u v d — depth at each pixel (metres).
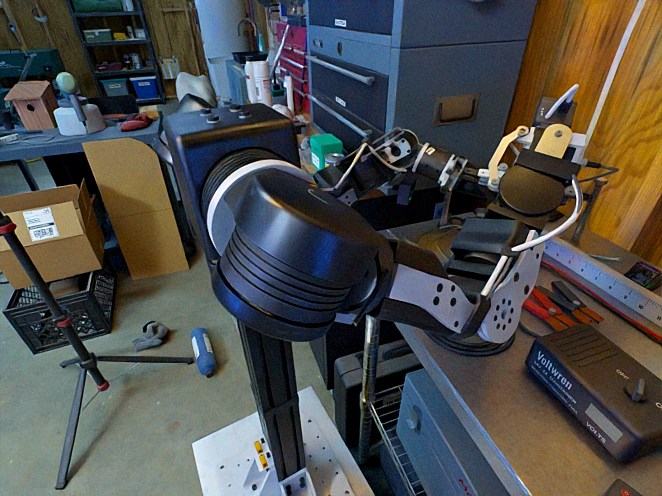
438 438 0.704
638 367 0.414
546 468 0.381
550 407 0.437
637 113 0.733
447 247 0.724
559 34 0.854
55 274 1.669
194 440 1.322
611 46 0.754
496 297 0.342
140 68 5.613
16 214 1.536
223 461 0.800
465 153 0.860
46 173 3.540
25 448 1.314
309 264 0.218
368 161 0.636
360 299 0.282
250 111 0.357
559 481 0.370
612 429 0.375
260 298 0.230
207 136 0.305
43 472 1.244
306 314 0.238
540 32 0.831
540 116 0.461
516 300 0.361
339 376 1.106
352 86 0.917
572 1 0.811
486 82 0.776
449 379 0.473
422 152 0.631
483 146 0.866
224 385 1.510
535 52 0.855
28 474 1.239
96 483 1.210
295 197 0.224
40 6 5.208
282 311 0.232
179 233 2.282
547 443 0.402
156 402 1.453
